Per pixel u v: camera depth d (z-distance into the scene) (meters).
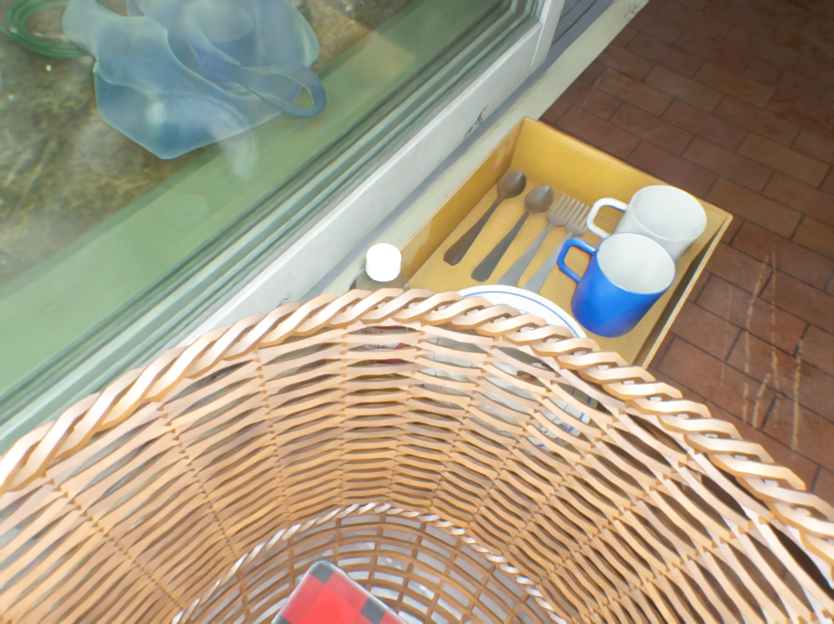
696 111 0.953
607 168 0.762
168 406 0.343
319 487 0.520
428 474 0.518
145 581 0.444
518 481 0.471
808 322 0.758
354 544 0.568
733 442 0.331
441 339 0.656
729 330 0.741
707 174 0.882
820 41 1.069
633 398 0.347
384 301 0.364
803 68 1.028
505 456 0.462
